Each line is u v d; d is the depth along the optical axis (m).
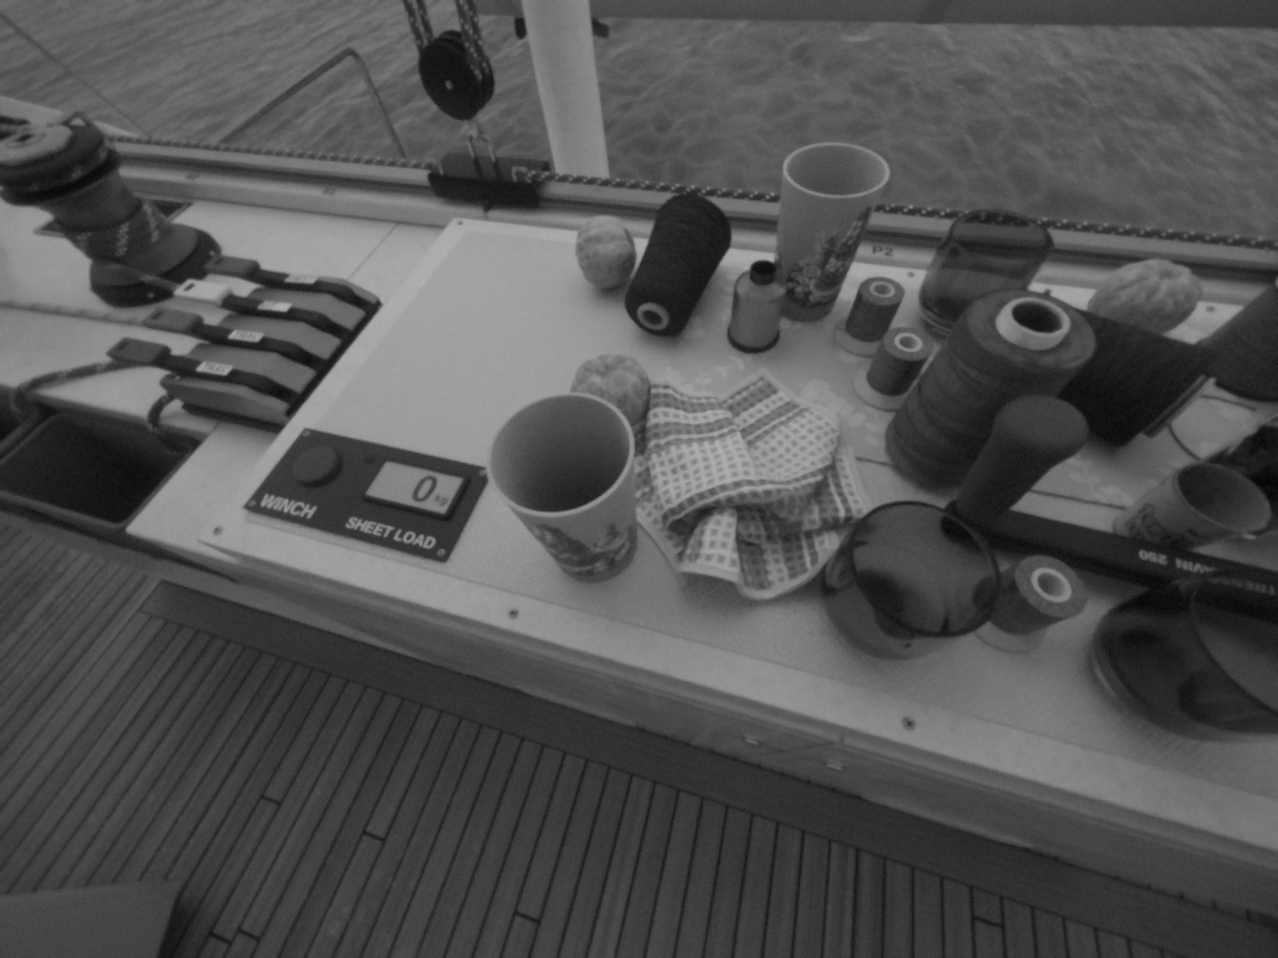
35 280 0.673
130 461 0.661
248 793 1.032
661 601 0.342
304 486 0.407
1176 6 0.945
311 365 0.499
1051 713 0.292
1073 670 0.304
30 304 0.629
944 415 0.317
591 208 0.622
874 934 0.860
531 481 0.316
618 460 0.315
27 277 0.678
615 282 0.495
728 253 0.542
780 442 0.382
